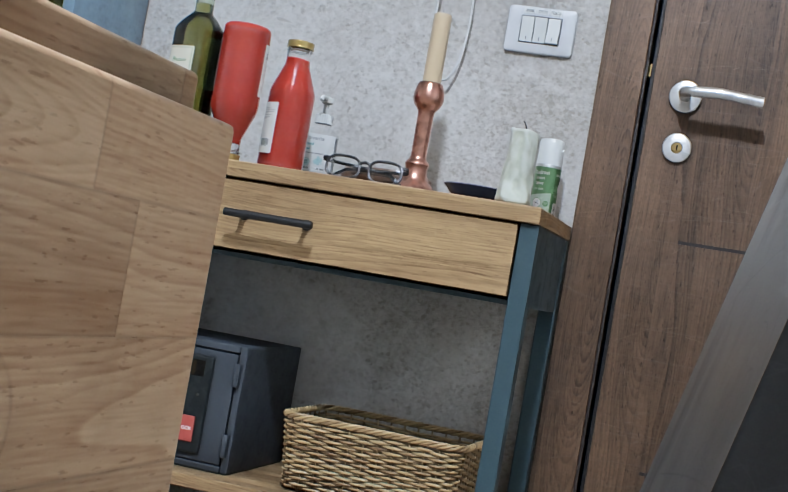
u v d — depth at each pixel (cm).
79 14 218.3
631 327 215.4
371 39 230.5
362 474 196.5
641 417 213.9
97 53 58.4
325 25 232.9
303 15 234.1
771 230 14.2
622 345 215.5
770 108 212.6
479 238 189.6
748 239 211.8
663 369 213.6
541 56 222.7
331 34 232.5
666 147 215.5
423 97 206.4
